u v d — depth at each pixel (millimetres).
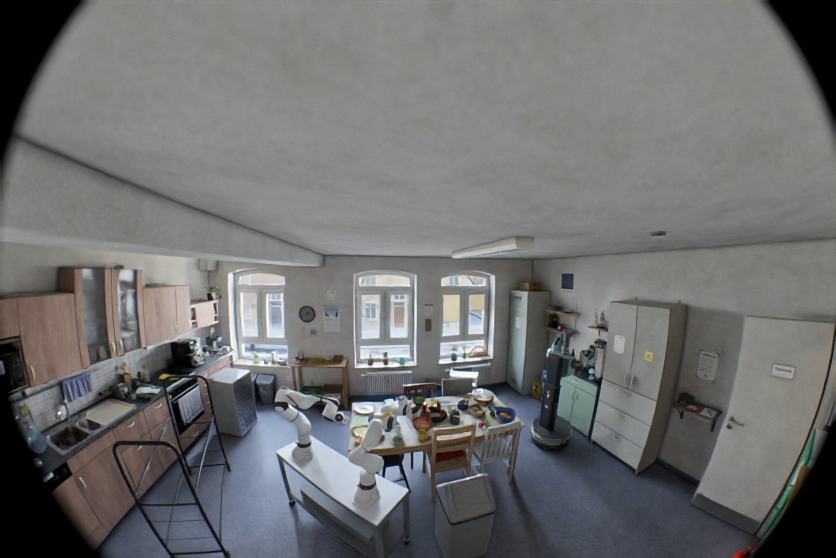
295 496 1653
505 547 1347
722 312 1520
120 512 680
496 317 4752
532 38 214
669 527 998
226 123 352
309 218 1229
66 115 141
